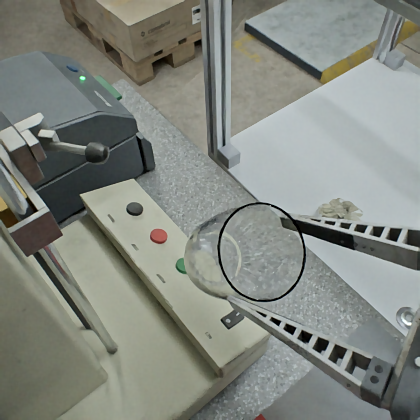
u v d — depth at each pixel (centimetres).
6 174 27.3
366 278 86.7
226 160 101.2
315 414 55.6
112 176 73.3
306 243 91.4
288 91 228.1
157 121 86.8
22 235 30.4
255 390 57.6
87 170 68.7
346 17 256.0
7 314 32.0
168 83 232.3
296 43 241.7
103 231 64.0
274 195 98.6
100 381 51.1
